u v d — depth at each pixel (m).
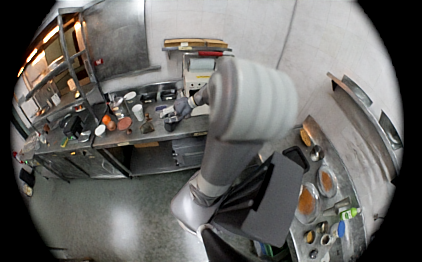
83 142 0.591
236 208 0.235
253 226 0.143
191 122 0.823
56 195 0.634
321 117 0.719
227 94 0.099
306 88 0.825
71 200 0.754
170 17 0.589
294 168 0.217
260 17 0.668
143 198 1.138
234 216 0.215
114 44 0.567
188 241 0.891
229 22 0.705
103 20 0.370
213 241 0.174
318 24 0.412
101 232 0.686
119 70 0.750
